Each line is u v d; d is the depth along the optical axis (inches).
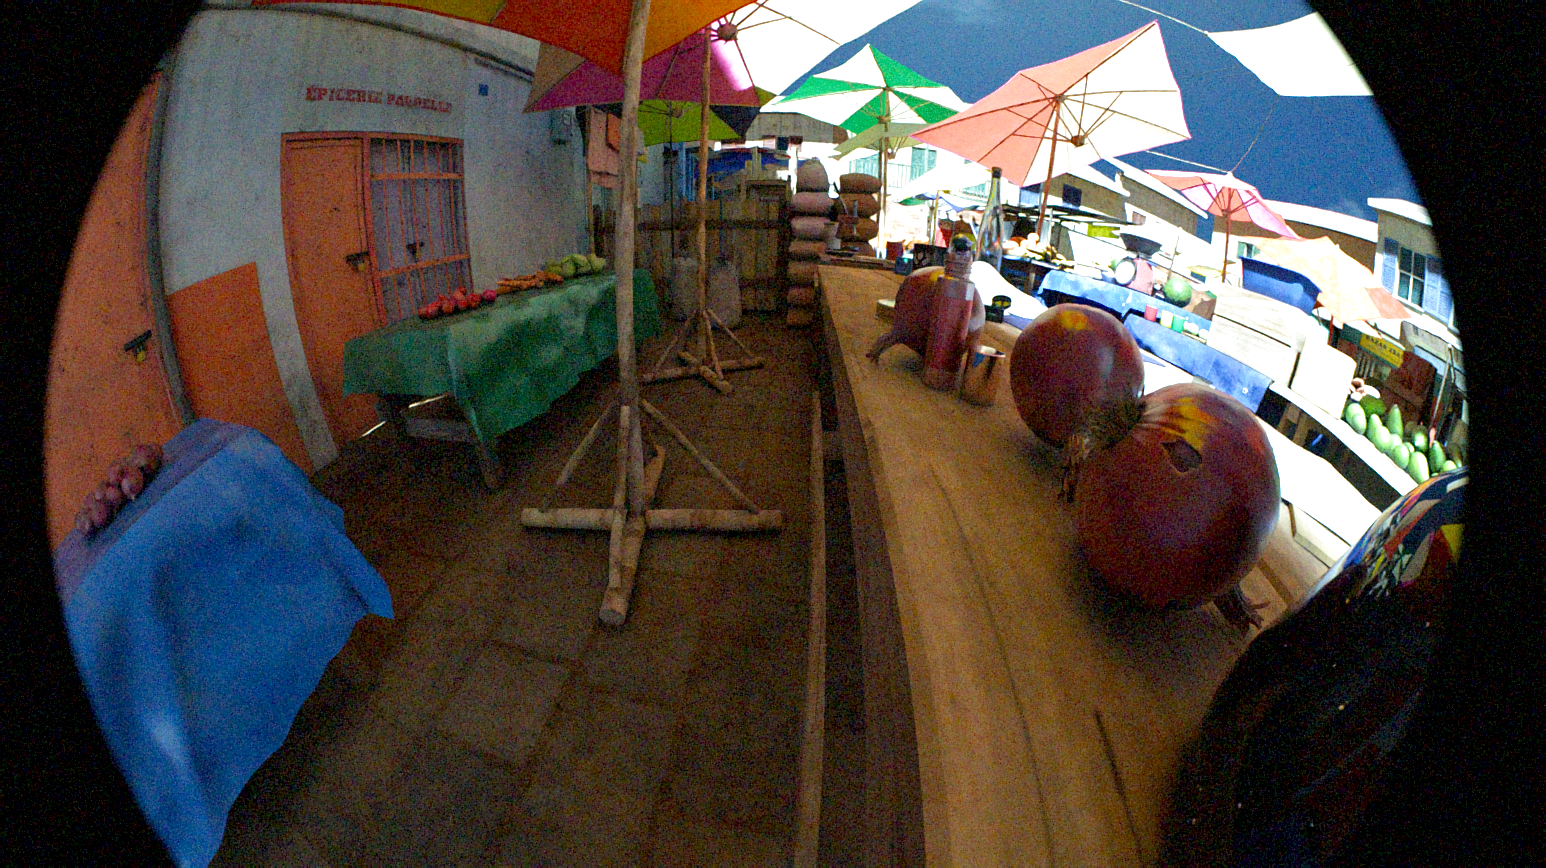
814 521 28.57
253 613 11.88
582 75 67.34
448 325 39.60
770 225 150.19
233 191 20.06
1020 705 2.23
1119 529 2.47
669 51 70.85
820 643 19.65
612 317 78.50
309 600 16.87
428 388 39.85
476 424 42.31
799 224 116.19
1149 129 64.94
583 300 66.99
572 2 35.70
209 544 9.14
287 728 11.63
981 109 76.31
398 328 43.54
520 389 50.61
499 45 66.86
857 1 55.50
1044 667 2.48
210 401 26.60
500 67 72.89
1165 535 2.06
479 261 96.46
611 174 119.57
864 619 7.45
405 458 53.92
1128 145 76.89
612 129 107.75
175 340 17.03
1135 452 2.43
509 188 100.10
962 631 2.90
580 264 79.13
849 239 119.75
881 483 4.92
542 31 38.32
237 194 21.23
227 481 11.25
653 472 54.32
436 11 21.32
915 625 3.03
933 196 244.49
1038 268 84.77
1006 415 6.88
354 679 21.76
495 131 84.77
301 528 16.99
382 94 43.15
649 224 154.62
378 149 52.78
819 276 32.82
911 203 281.03
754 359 101.04
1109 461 2.73
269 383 39.78
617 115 118.97
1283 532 3.16
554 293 59.46
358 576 21.25
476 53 62.39
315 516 18.15
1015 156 103.79
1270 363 24.12
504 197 99.20
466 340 40.91
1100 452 2.98
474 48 59.45
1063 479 4.31
